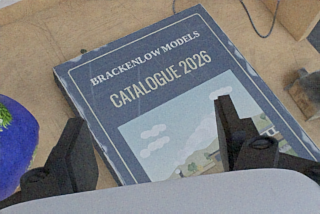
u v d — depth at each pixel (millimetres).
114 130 479
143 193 117
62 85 502
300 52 604
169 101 505
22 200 139
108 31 580
